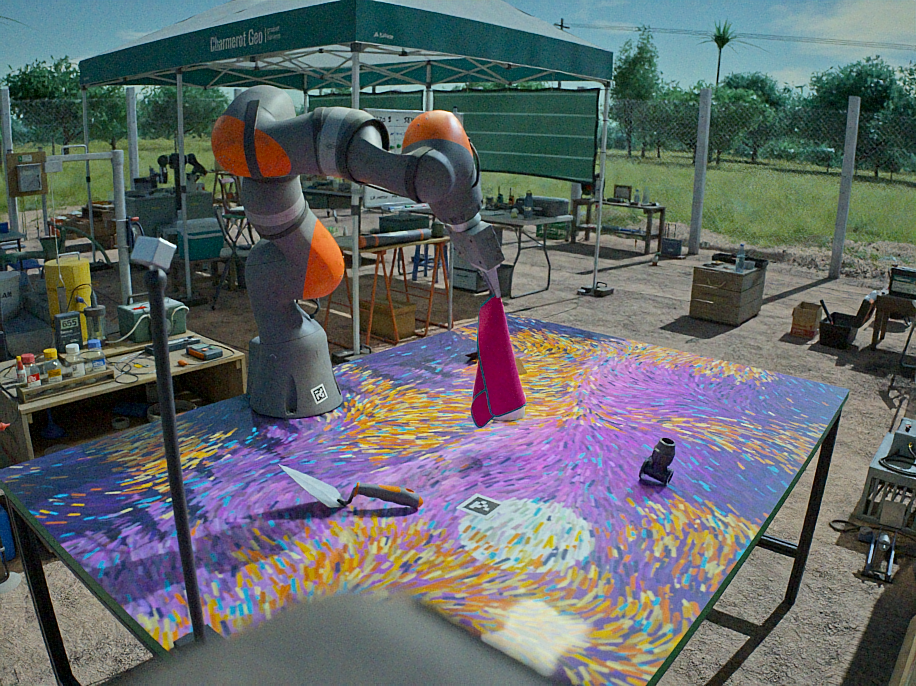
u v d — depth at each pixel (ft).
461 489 4.644
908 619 6.907
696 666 6.448
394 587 0.467
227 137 4.296
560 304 20.722
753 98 152.288
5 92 29.668
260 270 5.470
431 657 0.337
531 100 22.145
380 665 0.326
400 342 16.617
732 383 6.779
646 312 20.142
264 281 5.490
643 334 17.894
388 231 17.068
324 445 5.218
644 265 27.507
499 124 23.051
